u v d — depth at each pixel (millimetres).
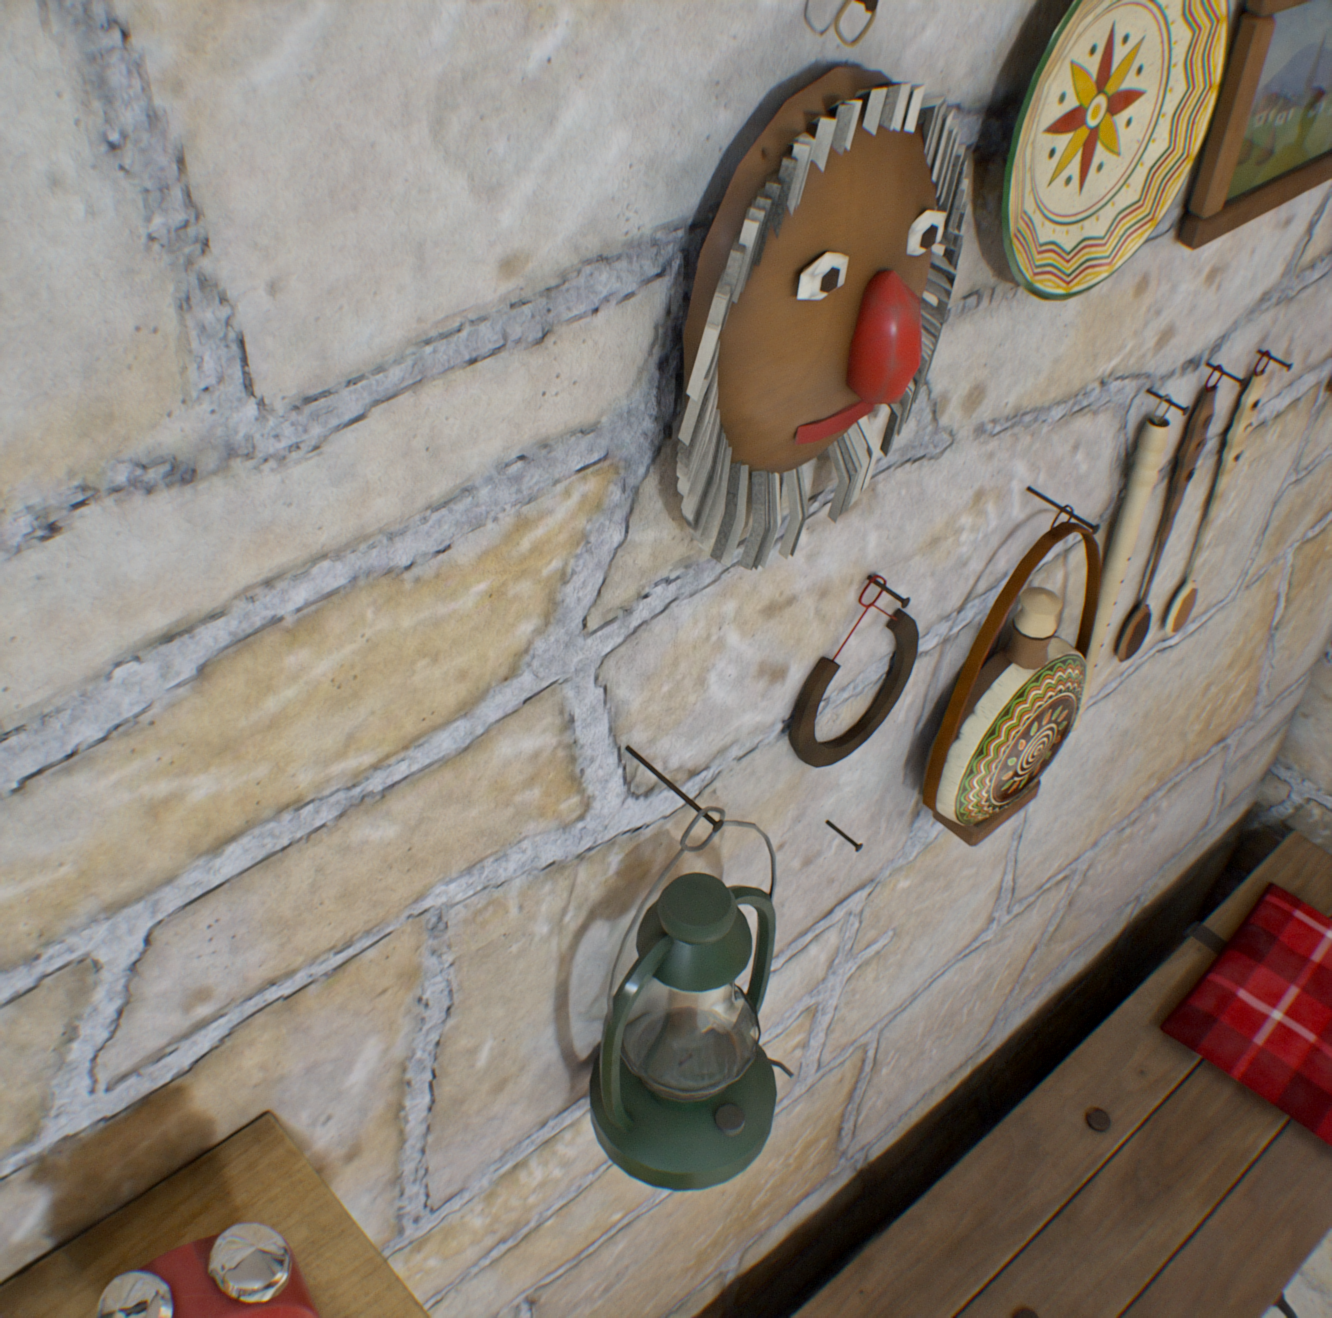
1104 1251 1585
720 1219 1453
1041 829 1472
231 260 487
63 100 416
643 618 773
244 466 541
